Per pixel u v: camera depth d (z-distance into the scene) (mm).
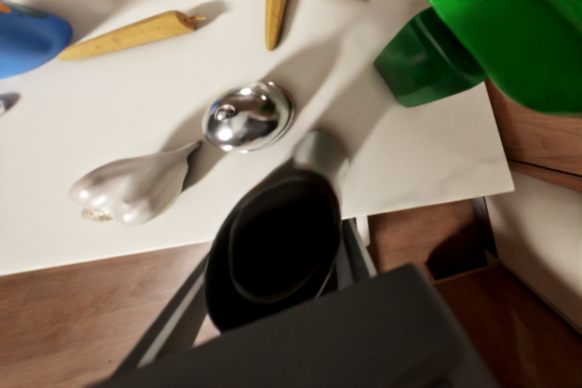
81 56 187
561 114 74
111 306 608
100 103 182
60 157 161
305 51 263
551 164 233
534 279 710
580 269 584
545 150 241
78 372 548
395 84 242
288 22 276
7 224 140
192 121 195
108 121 178
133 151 174
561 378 481
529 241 738
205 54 227
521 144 273
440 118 274
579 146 208
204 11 250
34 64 178
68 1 213
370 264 72
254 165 193
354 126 237
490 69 88
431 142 254
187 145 178
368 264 72
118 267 644
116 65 199
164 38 216
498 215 883
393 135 245
